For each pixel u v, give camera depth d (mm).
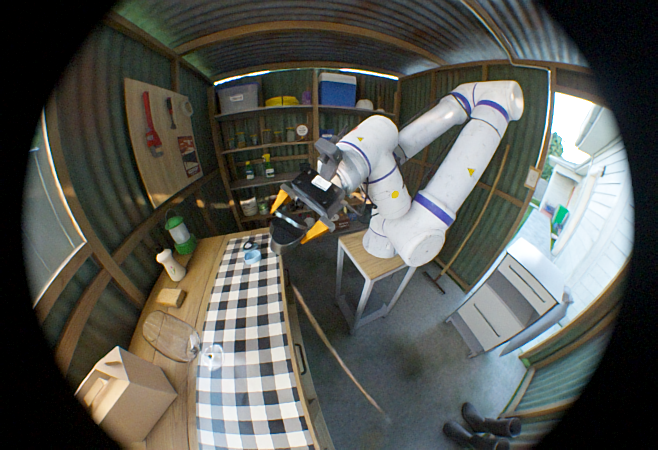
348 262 1666
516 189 651
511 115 199
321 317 1127
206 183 1082
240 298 397
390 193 326
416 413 426
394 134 279
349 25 539
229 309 360
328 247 1891
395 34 591
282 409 166
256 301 394
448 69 784
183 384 148
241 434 98
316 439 115
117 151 228
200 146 963
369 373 733
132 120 239
